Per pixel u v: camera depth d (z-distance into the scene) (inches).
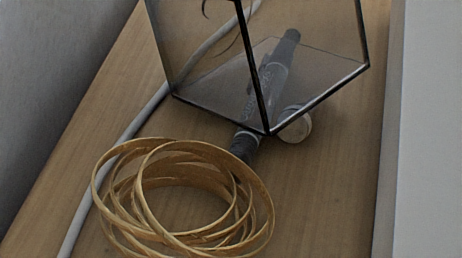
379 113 18.37
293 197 16.11
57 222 15.34
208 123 17.89
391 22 19.37
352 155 17.18
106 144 17.21
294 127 17.17
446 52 13.93
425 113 12.52
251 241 14.17
